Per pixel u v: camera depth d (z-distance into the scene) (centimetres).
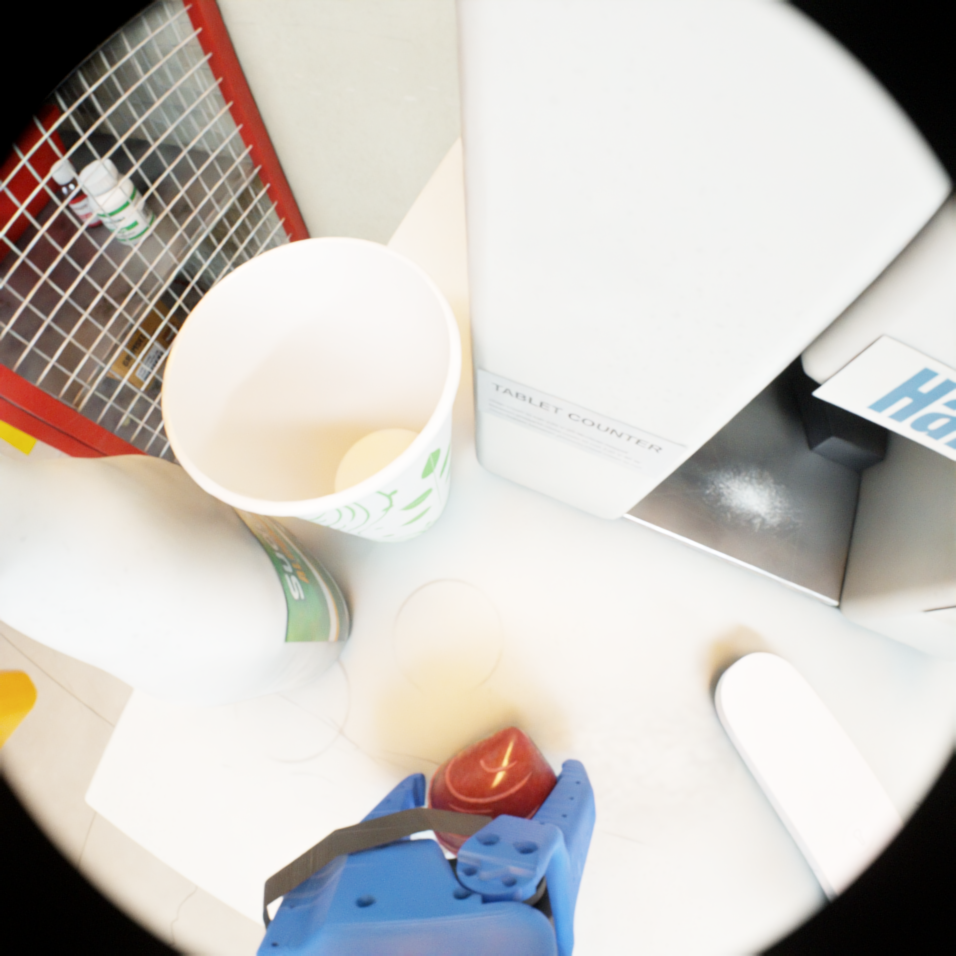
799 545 20.0
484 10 5.2
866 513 19.5
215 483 11.2
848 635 19.8
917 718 18.4
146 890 88.2
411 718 19.4
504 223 8.3
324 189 73.2
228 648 11.6
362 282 14.6
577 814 13.6
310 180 72.4
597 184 6.9
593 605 20.6
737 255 6.9
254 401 16.0
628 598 20.7
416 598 20.9
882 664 19.3
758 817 17.6
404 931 8.5
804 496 20.6
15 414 47.4
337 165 67.3
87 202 62.1
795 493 20.7
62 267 64.3
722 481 21.0
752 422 21.8
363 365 18.5
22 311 62.1
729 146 5.5
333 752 19.0
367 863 10.5
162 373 115.5
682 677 19.6
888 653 19.4
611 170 6.6
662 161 6.1
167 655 10.5
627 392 11.4
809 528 20.2
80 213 63.1
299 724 19.4
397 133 58.2
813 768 15.7
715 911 16.5
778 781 15.7
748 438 21.6
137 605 9.6
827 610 20.2
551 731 19.1
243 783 18.6
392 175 65.2
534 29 5.2
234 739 19.2
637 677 19.6
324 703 19.6
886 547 17.4
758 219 6.2
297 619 14.3
